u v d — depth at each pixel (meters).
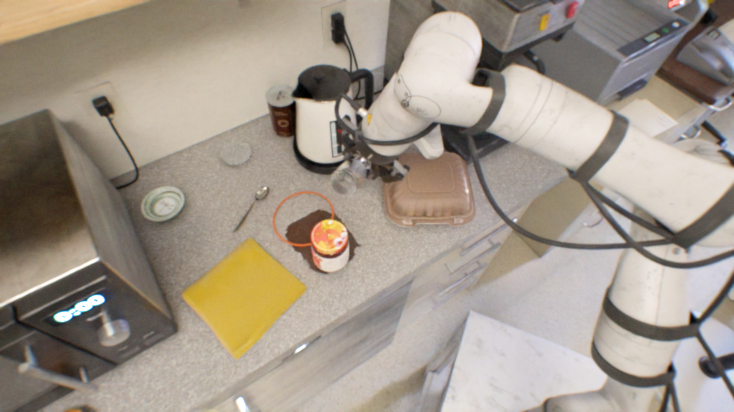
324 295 0.844
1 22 0.493
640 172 0.386
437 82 0.367
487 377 0.950
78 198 0.619
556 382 0.947
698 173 0.377
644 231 0.491
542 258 1.911
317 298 0.840
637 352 0.510
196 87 0.949
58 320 0.560
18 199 0.615
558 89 0.387
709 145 0.429
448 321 1.739
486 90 0.373
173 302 0.830
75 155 0.728
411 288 1.161
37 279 0.546
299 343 0.796
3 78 0.721
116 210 0.816
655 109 1.436
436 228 0.937
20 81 0.739
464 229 0.937
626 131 0.381
